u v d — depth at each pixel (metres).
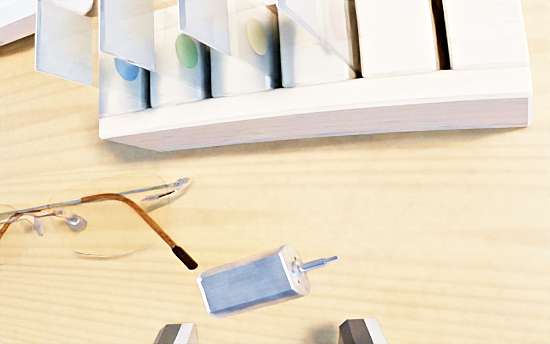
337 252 0.163
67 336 0.249
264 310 0.183
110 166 0.223
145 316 0.218
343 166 0.159
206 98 0.154
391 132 0.147
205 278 0.180
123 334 0.226
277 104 0.136
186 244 0.202
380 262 0.154
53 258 0.251
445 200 0.139
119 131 0.173
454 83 0.104
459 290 0.139
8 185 0.269
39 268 0.258
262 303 0.169
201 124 0.153
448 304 0.141
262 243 0.181
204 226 0.196
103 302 0.232
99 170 0.227
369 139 0.152
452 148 0.135
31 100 0.252
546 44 0.112
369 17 0.115
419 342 0.148
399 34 0.111
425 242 0.144
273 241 0.178
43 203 0.252
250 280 0.169
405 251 0.149
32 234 0.259
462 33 0.101
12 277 0.272
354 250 0.159
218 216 0.192
